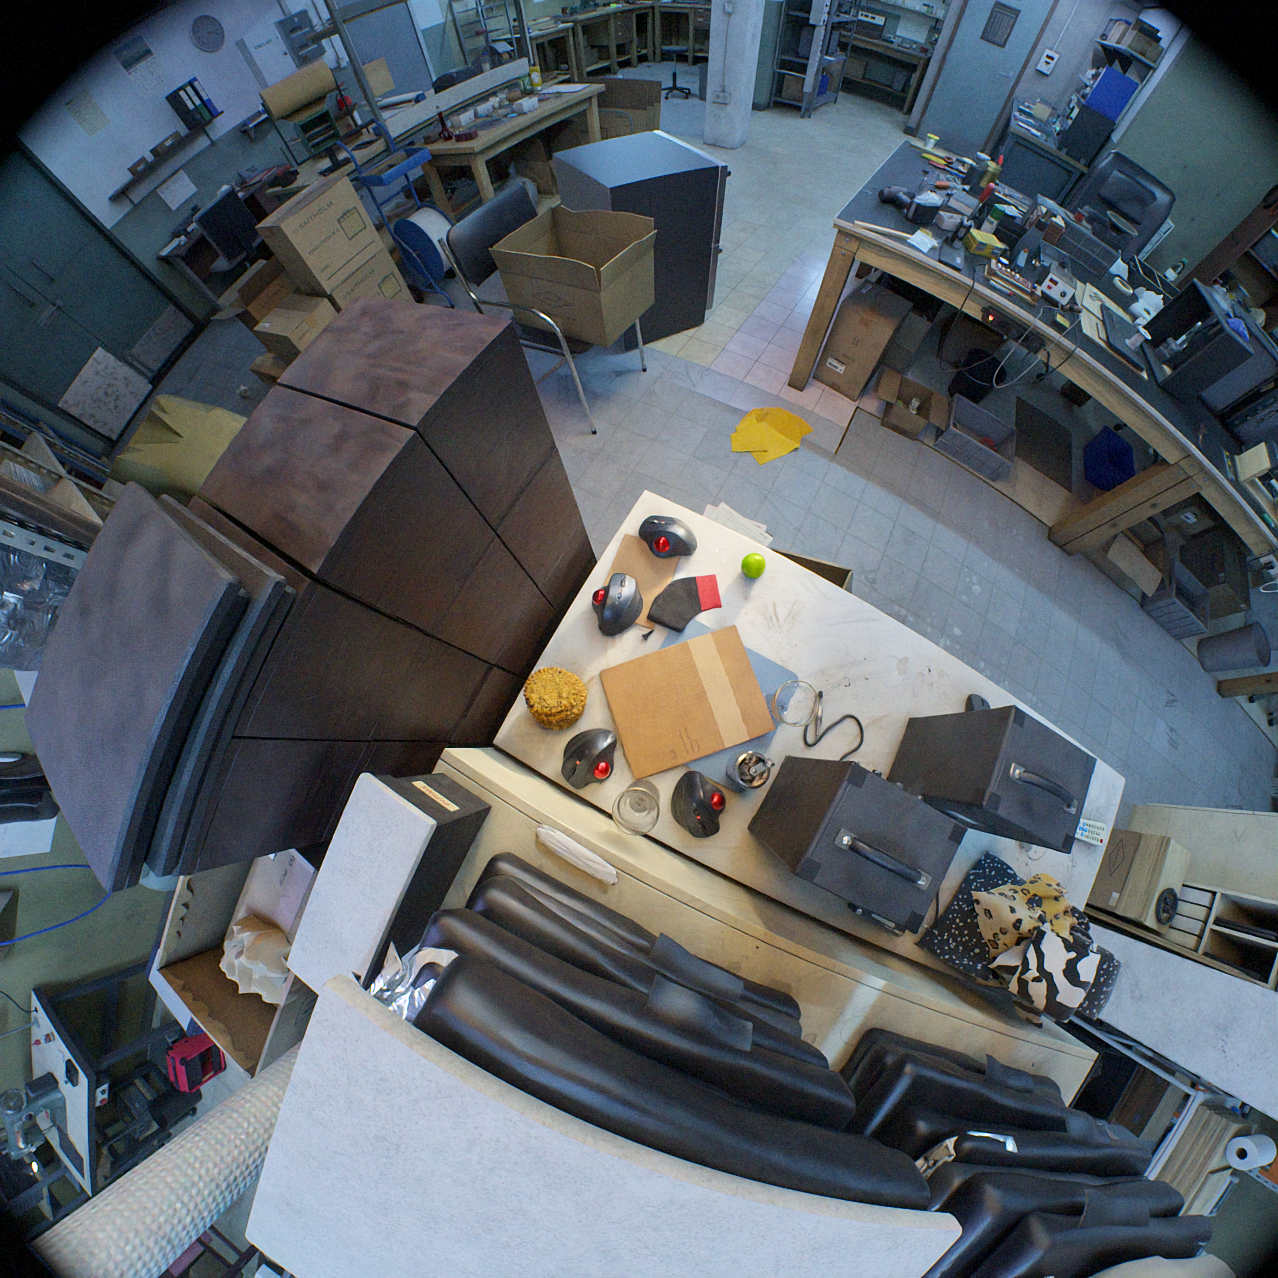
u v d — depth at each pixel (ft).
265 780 1.010
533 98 4.055
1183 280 4.302
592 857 1.752
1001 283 2.919
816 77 6.906
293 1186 0.530
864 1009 1.638
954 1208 0.657
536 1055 0.690
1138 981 2.821
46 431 4.133
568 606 2.859
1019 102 5.197
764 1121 0.751
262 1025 1.607
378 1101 0.593
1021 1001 1.564
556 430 5.764
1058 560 5.344
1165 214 2.547
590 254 4.050
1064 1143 0.829
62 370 4.329
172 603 0.659
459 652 1.828
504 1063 0.675
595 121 5.189
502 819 1.822
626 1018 1.003
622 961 1.360
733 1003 1.387
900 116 8.889
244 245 5.401
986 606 5.227
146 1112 3.284
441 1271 0.498
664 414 5.775
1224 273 3.338
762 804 2.266
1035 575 5.302
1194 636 5.098
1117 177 2.636
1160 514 4.677
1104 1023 4.022
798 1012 1.537
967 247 3.069
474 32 5.941
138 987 3.918
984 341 5.218
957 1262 0.535
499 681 2.359
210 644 0.690
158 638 0.646
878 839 1.431
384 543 1.092
